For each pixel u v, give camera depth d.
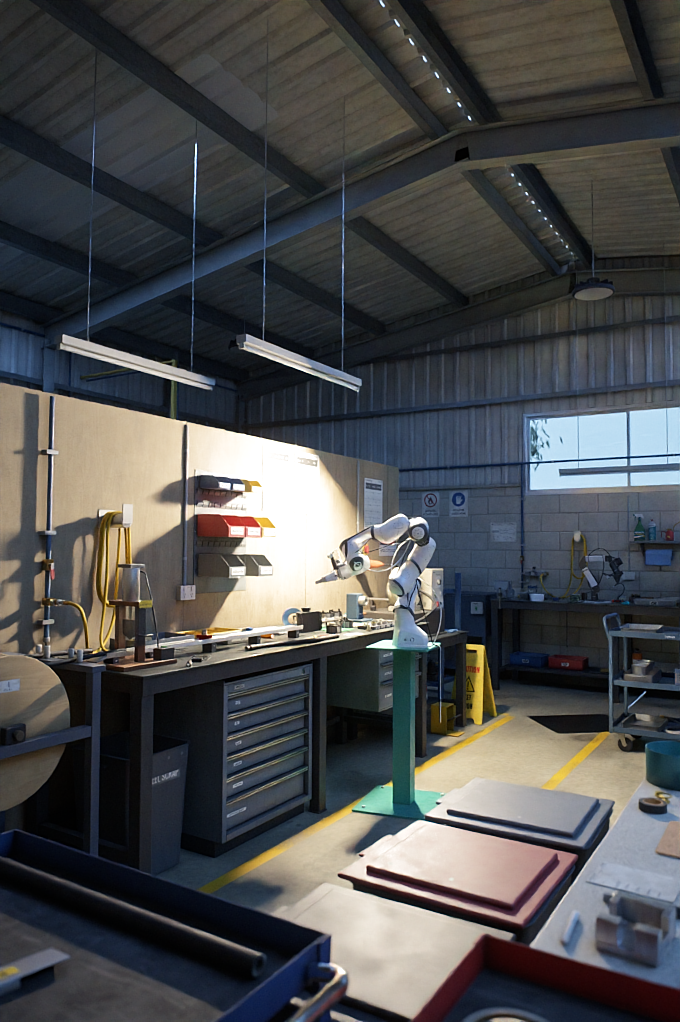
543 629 7.933
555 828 1.802
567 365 7.922
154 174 5.558
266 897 2.951
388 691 4.634
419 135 5.486
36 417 3.322
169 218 5.948
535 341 8.093
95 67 4.201
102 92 4.648
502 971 1.006
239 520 4.205
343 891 1.488
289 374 9.720
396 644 4.051
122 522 3.547
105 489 3.650
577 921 1.178
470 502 8.432
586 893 1.275
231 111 4.971
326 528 5.360
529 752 5.118
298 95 4.901
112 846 2.948
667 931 1.097
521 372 8.162
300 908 1.415
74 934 1.094
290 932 1.053
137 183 5.644
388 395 9.055
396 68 4.755
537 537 8.010
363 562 4.116
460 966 0.949
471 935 1.295
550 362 8.021
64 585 3.434
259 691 3.598
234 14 4.170
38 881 1.218
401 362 8.980
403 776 4.023
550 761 4.899
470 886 1.487
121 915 1.112
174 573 4.045
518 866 1.582
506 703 6.766
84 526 3.538
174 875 3.143
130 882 1.224
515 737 5.530
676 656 7.234
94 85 4.198
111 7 3.988
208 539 4.278
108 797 3.076
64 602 3.247
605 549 7.632
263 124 5.108
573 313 7.889
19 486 3.243
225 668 3.277
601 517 7.667
